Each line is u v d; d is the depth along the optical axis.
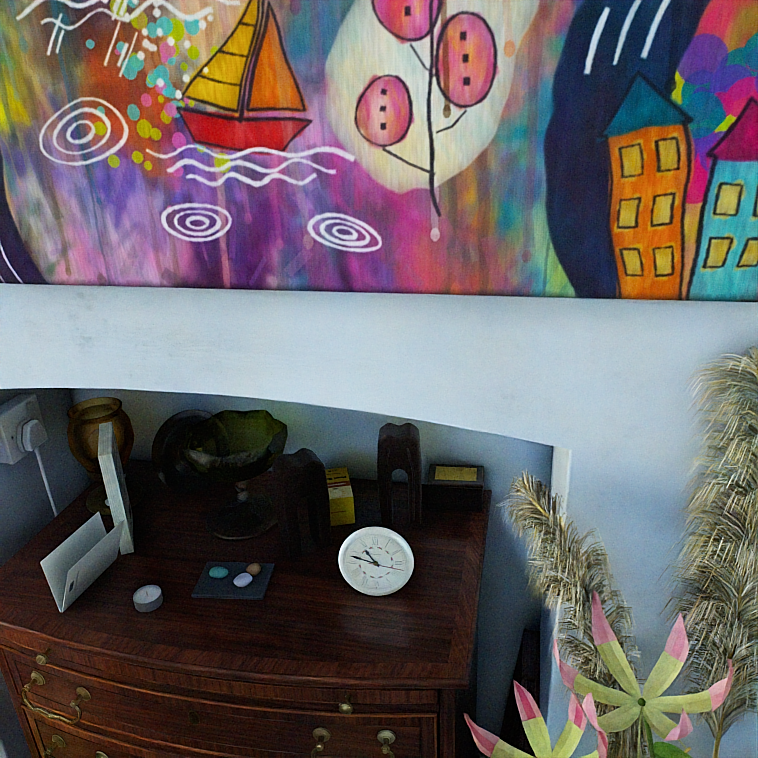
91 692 0.947
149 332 0.769
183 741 0.932
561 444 0.714
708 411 0.665
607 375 0.673
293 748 0.897
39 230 0.702
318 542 1.041
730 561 0.663
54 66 0.628
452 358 0.702
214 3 0.576
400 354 0.713
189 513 1.145
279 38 0.576
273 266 0.661
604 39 0.525
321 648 0.861
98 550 0.962
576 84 0.541
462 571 0.983
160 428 1.229
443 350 0.700
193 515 1.139
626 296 0.600
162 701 0.908
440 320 0.688
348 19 0.558
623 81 0.533
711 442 0.652
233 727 0.898
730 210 0.554
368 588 0.941
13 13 0.617
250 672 0.831
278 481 0.982
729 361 0.641
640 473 0.708
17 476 1.177
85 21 0.606
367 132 0.591
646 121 0.541
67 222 0.691
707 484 0.696
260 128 0.610
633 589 0.767
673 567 0.690
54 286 0.772
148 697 0.912
